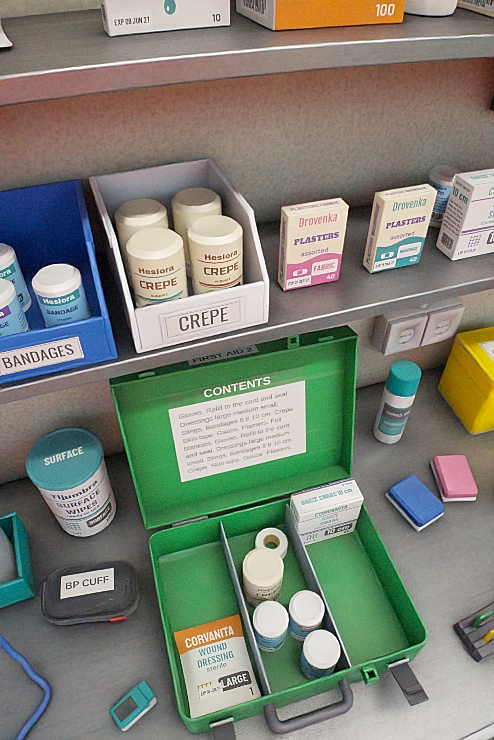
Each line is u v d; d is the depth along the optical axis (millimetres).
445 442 1069
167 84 401
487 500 970
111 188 661
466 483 963
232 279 597
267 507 872
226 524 873
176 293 581
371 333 1072
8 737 698
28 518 946
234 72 411
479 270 708
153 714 723
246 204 591
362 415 1122
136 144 661
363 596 839
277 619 737
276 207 794
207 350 611
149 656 779
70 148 637
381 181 825
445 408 1135
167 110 645
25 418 914
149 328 569
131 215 595
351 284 683
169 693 743
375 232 663
